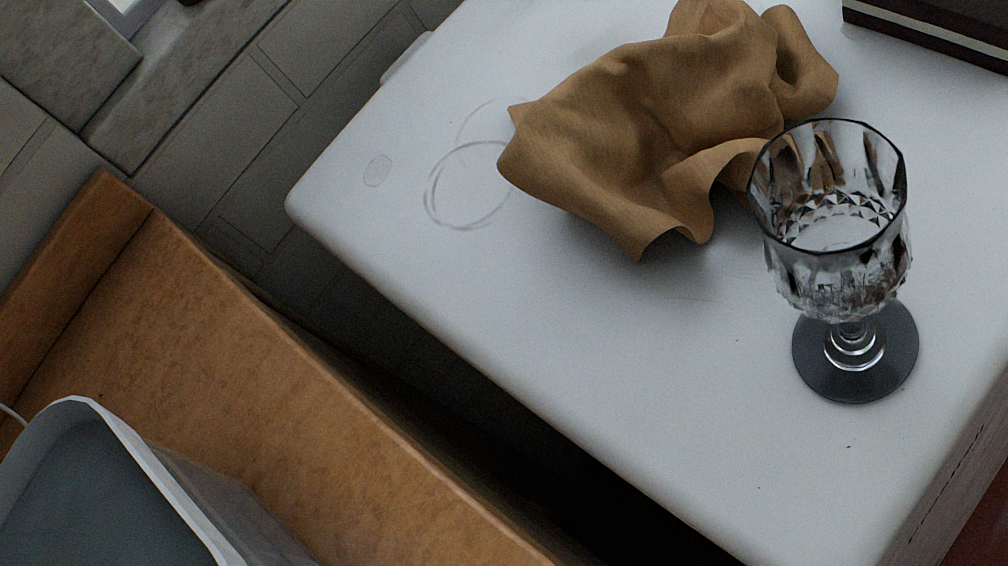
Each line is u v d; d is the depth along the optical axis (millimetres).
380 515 403
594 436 448
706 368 459
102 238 445
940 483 543
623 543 1275
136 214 461
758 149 439
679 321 468
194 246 464
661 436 446
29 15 354
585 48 536
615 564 1265
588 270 480
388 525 402
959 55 519
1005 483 1297
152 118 453
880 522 431
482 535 400
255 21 487
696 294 473
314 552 397
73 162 413
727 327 466
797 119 502
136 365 435
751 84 448
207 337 440
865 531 428
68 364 437
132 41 444
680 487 437
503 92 526
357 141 519
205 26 455
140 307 449
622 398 454
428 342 838
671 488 438
